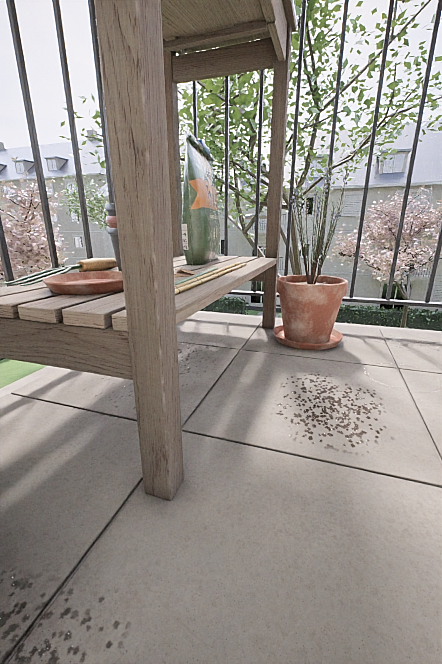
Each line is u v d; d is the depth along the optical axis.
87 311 0.347
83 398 0.633
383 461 0.458
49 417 0.569
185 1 0.624
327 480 0.424
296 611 0.279
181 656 0.250
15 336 0.398
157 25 0.261
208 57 0.891
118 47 0.248
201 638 0.261
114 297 0.419
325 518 0.368
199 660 0.247
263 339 0.970
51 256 0.689
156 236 0.293
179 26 0.700
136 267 0.304
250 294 1.147
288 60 0.830
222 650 0.253
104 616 0.276
